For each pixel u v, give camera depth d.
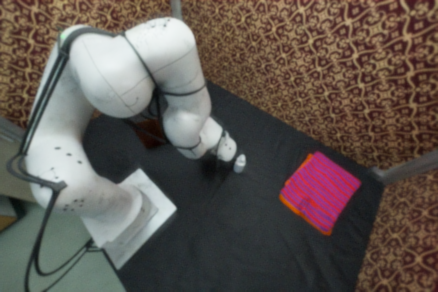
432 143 0.401
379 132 0.464
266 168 0.557
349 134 0.525
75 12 0.464
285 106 0.623
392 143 0.460
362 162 0.556
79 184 0.245
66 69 0.226
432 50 0.315
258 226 0.456
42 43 0.450
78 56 0.179
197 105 0.283
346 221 0.464
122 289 1.061
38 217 1.304
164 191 0.511
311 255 0.418
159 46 0.181
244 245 0.430
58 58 0.187
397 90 0.384
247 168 0.556
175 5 0.639
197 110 0.291
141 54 0.176
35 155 0.249
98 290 1.058
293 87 0.553
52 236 1.230
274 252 0.422
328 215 0.452
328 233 0.437
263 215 0.472
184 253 0.420
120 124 0.667
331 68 0.445
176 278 0.392
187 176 0.540
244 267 0.404
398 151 0.462
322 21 0.396
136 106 0.202
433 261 0.289
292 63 0.505
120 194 0.352
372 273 0.370
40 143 0.261
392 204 0.449
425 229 0.334
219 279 0.391
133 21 0.586
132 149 0.599
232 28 0.567
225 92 0.782
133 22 0.588
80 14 0.474
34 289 1.060
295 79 0.531
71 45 0.192
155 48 0.180
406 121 0.408
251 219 0.466
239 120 0.681
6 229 1.256
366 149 0.519
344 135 0.539
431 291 0.265
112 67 0.166
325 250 0.425
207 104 0.308
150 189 0.504
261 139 0.626
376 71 0.387
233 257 0.416
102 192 0.288
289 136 0.634
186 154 0.380
